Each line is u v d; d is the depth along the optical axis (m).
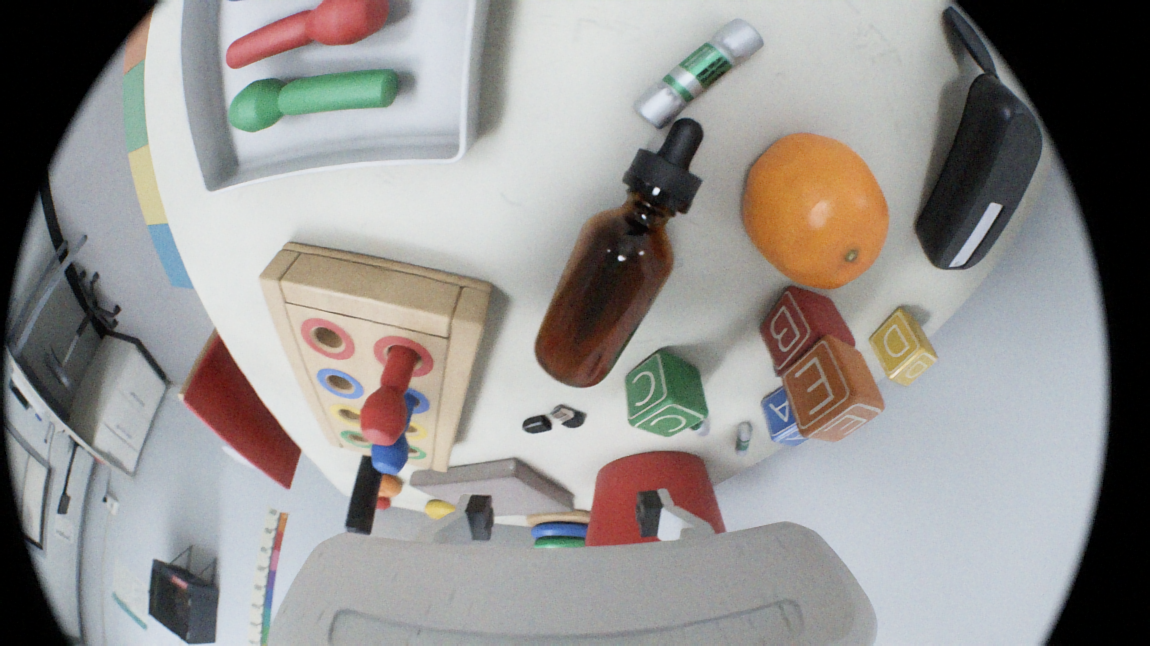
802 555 0.091
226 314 0.169
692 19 0.060
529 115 0.097
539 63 0.080
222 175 0.084
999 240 0.071
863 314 0.160
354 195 0.118
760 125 0.089
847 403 0.110
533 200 0.126
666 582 0.093
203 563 0.901
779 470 0.359
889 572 0.176
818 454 0.306
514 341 0.199
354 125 0.090
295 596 0.078
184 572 0.763
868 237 0.071
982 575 0.076
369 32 0.052
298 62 0.060
